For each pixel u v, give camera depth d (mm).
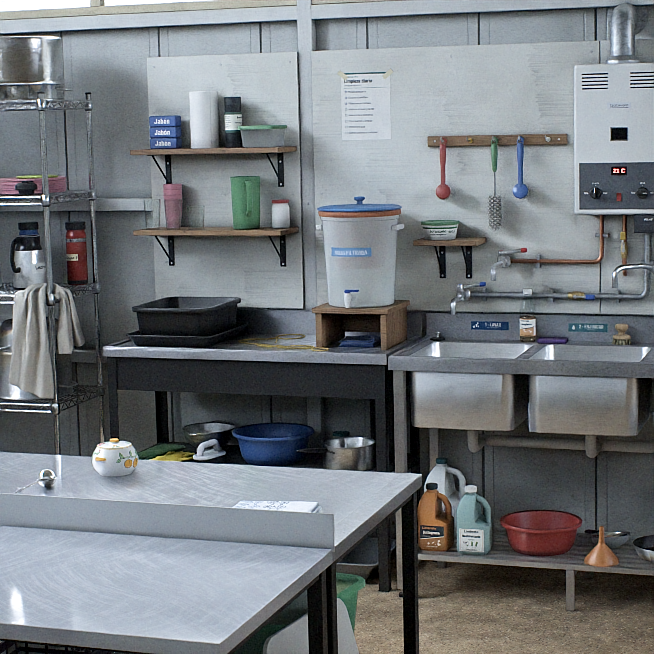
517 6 5927
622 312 5940
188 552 3207
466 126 6037
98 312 6619
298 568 3076
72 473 3952
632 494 6086
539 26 5960
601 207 5757
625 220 5866
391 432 6147
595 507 6145
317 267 6310
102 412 6676
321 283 6314
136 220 6610
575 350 5911
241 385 5978
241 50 6358
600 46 5897
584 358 5903
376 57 6115
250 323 6436
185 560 3150
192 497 3673
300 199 6295
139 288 6648
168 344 6091
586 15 5898
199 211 6443
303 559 3137
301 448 6131
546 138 5878
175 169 6452
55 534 3371
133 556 3187
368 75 6135
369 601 5785
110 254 6670
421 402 5724
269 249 6366
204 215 6438
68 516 3410
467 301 6129
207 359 5993
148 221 6593
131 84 6534
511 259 6028
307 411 6423
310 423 6425
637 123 5676
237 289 6435
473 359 5604
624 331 5884
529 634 5375
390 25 6146
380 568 5892
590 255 5951
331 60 6175
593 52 5845
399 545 5799
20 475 3943
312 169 6275
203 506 3301
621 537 5718
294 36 6278
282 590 2936
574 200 5942
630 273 5911
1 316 6882
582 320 5994
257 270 6395
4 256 6837
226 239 6421
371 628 5480
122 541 3303
